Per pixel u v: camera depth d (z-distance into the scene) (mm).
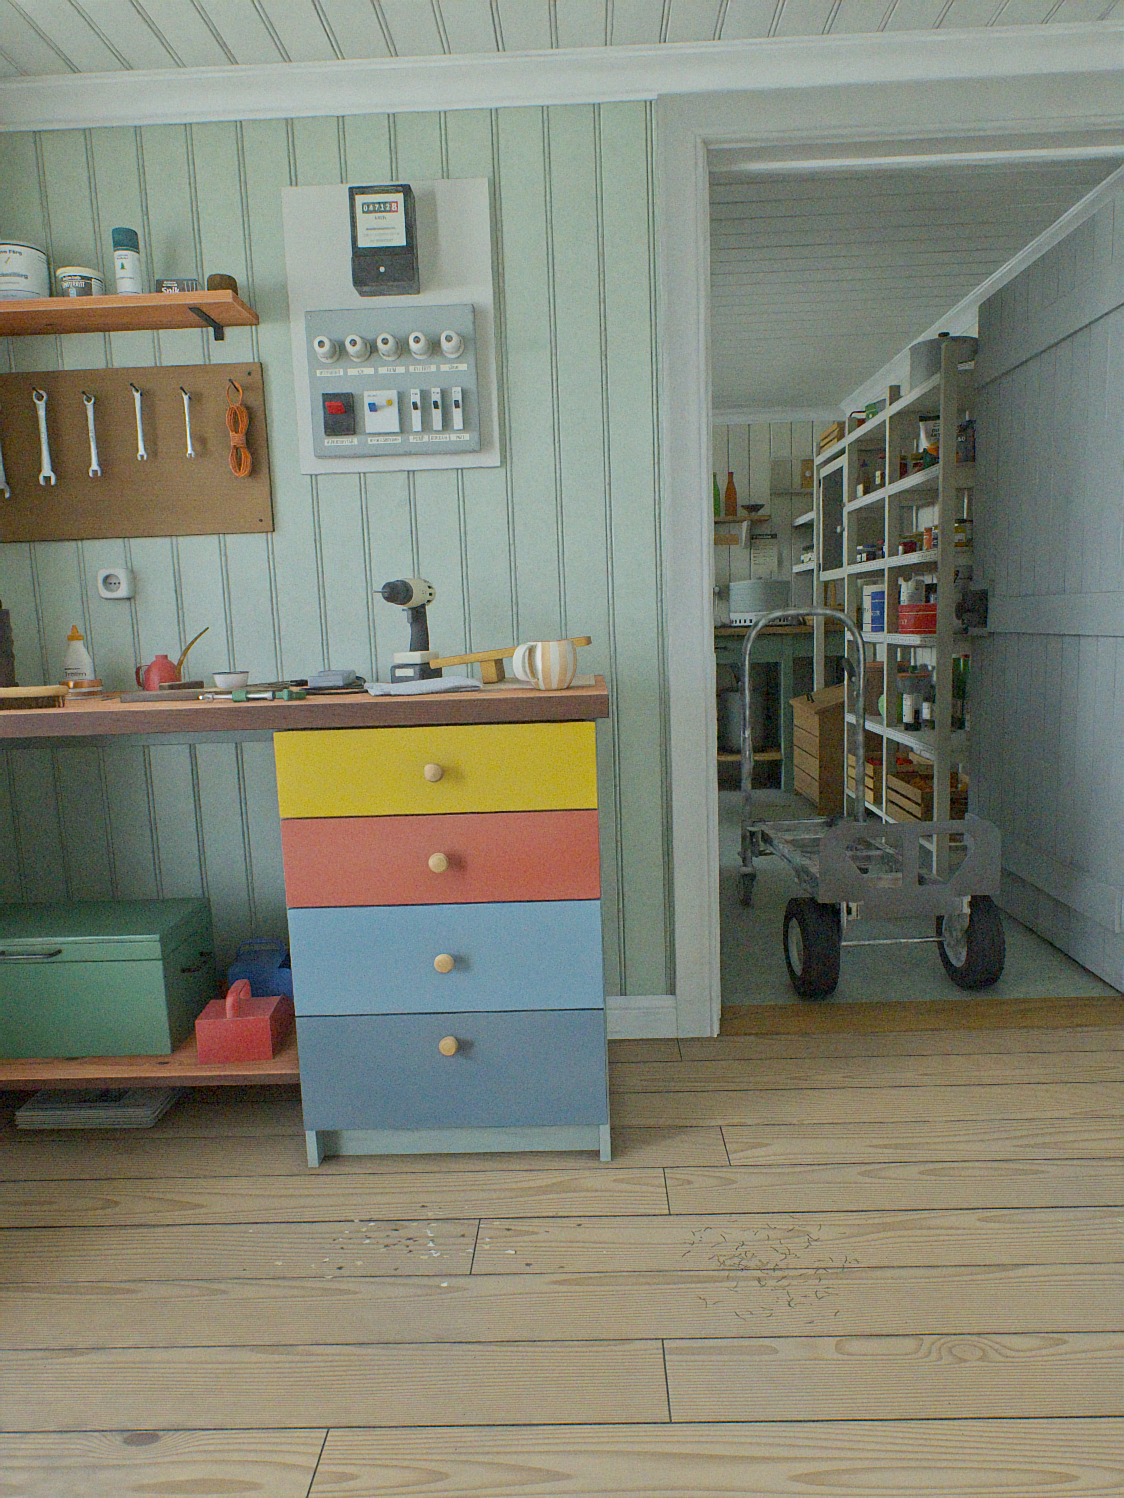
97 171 2139
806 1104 2027
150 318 2100
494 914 1760
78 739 2259
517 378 2180
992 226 3057
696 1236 1611
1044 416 2827
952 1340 1362
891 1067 2175
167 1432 1255
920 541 4317
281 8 1855
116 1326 1450
